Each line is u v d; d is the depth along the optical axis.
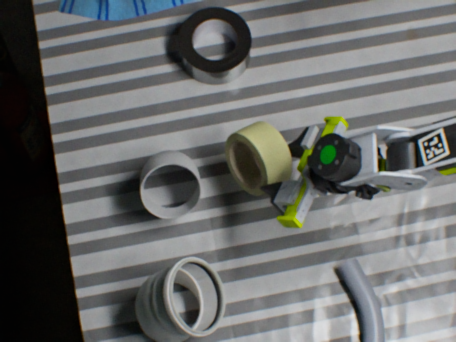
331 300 1.638
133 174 1.713
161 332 1.541
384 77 1.768
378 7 1.815
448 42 1.791
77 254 1.668
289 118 1.744
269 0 1.821
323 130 1.556
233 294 1.643
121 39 1.798
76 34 1.802
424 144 1.377
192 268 1.568
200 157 1.722
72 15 1.815
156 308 1.510
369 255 1.663
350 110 1.748
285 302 1.638
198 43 1.793
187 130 1.739
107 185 1.707
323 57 1.782
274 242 1.672
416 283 1.646
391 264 1.657
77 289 1.648
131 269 1.659
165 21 1.809
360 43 1.791
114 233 1.679
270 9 1.815
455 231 1.674
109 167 1.718
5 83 2.133
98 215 1.690
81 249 1.671
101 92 1.764
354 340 1.616
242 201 1.696
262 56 1.784
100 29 1.805
